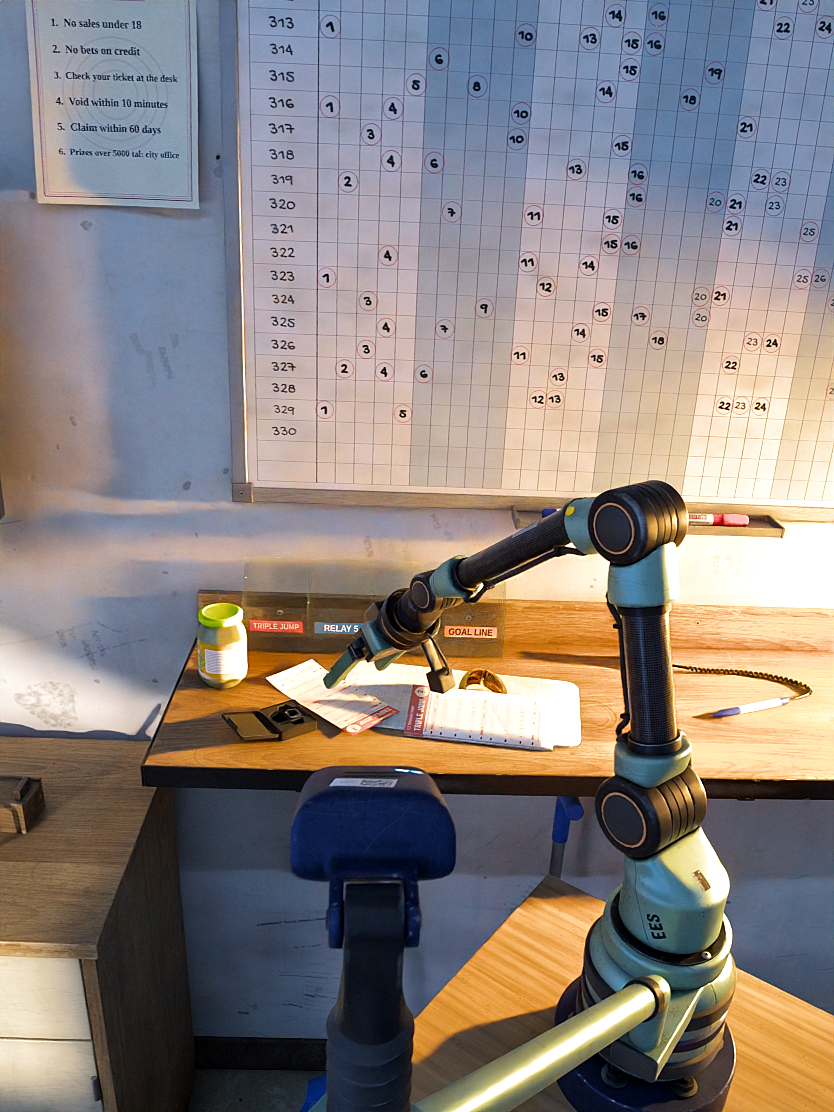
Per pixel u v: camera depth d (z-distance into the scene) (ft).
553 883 3.730
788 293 4.051
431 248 3.944
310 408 4.202
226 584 4.590
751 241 3.962
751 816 5.231
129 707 4.851
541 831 5.232
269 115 3.726
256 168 3.803
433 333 4.085
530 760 3.752
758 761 3.810
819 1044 3.049
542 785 3.673
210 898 5.366
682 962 2.569
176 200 3.825
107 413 4.241
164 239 3.952
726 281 4.025
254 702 4.065
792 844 5.319
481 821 5.194
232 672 4.100
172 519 4.450
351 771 1.303
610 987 2.659
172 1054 5.137
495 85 3.703
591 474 4.357
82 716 4.866
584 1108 2.761
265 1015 5.747
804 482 4.397
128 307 4.059
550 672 4.434
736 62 3.687
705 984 2.593
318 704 4.057
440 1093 1.464
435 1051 2.975
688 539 4.556
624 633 2.552
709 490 4.402
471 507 4.394
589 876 5.369
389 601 3.473
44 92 3.698
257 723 3.830
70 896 3.806
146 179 3.826
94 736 4.916
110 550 4.504
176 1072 5.251
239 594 4.554
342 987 1.112
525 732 3.870
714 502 4.426
